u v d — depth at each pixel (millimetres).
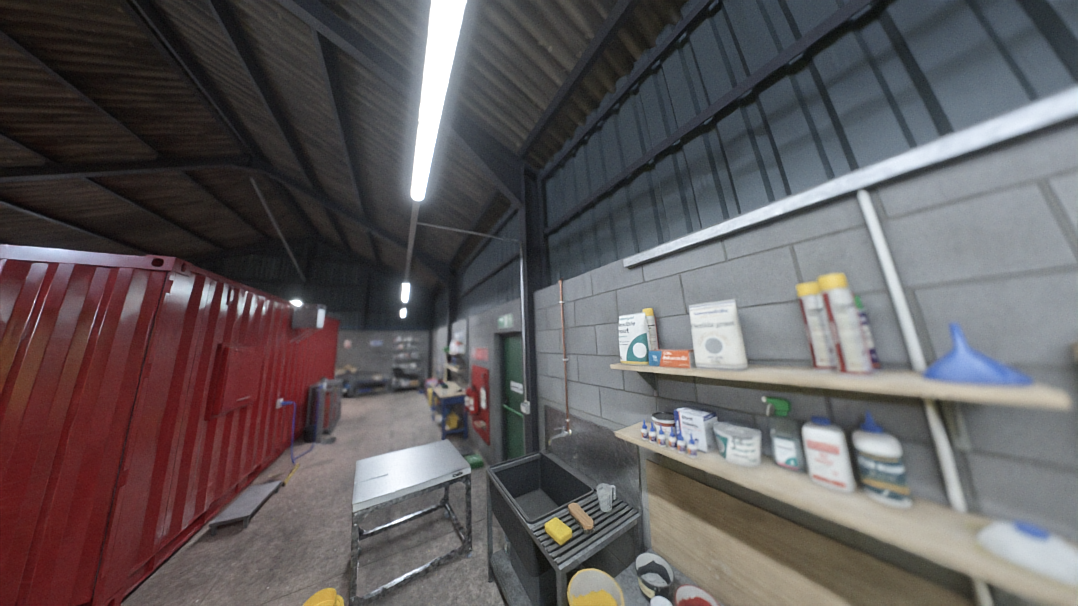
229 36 2430
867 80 781
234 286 2364
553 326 2202
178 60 3080
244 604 1442
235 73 3088
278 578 1633
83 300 1424
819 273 756
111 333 1449
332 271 8968
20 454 1194
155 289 1612
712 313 884
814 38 856
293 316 3762
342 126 3231
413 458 2146
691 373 892
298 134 3929
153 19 2545
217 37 2692
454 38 713
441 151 3308
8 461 1165
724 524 921
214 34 2669
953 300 534
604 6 1549
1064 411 413
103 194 4209
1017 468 448
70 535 1229
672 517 1111
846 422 677
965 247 523
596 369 1690
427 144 1117
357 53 2026
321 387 4187
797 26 951
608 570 1426
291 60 2659
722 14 1248
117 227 4951
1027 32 547
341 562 1791
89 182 3775
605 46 1727
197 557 1769
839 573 644
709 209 1275
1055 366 425
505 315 3188
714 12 1286
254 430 2800
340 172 4573
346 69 2573
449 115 2435
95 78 2857
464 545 1845
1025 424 446
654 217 1587
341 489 2780
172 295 1667
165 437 1667
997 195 488
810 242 780
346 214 5564
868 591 594
